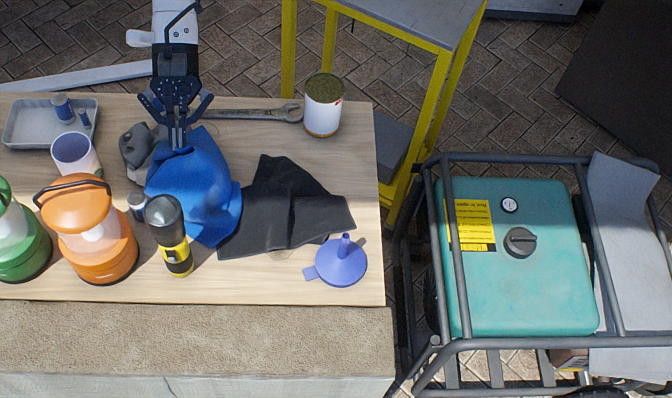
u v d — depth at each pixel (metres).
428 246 2.131
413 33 1.359
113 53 2.476
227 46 2.548
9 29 2.501
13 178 1.087
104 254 0.928
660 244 1.623
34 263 0.964
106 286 0.996
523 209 1.556
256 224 1.054
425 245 2.132
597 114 2.438
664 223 2.271
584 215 1.719
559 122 2.487
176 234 0.882
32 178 1.090
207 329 0.946
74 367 0.893
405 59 2.596
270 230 1.044
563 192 1.595
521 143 2.409
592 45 2.262
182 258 0.959
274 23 2.643
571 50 2.725
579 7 2.692
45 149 1.125
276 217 1.045
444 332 1.388
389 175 1.932
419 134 1.619
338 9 1.416
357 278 1.030
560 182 1.613
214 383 0.952
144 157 1.077
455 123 2.433
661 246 1.619
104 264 0.930
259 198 1.068
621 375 1.508
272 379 0.934
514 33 2.745
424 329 1.969
